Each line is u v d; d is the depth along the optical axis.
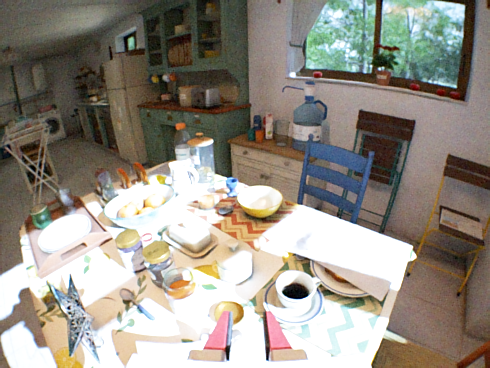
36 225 0.676
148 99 2.959
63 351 0.365
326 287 0.521
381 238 0.692
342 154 1.095
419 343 1.005
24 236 0.693
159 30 2.285
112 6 2.342
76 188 2.698
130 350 0.398
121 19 3.076
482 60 0.966
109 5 2.257
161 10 2.091
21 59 3.590
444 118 1.289
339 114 1.779
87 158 3.719
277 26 1.747
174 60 2.364
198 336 0.441
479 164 1.163
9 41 2.130
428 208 1.595
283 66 1.892
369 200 1.913
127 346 0.405
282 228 0.754
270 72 1.996
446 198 1.473
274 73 1.976
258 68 2.051
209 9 1.863
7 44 2.224
